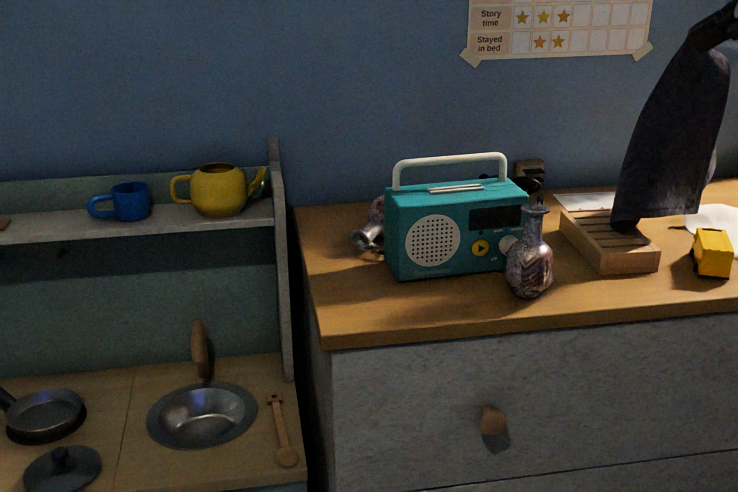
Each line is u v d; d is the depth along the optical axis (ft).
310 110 3.806
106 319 3.973
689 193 3.313
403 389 2.947
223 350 4.168
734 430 3.346
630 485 3.369
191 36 3.567
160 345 4.089
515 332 2.911
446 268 3.155
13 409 3.667
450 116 3.948
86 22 3.463
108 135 3.681
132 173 3.775
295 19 3.619
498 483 3.227
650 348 3.080
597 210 3.619
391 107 3.873
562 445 3.205
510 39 3.835
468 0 3.727
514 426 3.118
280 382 3.967
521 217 3.147
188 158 3.795
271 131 3.814
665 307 2.987
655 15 3.925
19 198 3.645
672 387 3.184
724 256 3.098
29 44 3.458
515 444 3.157
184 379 3.995
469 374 2.974
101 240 3.799
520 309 2.938
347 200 4.034
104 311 3.954
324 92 3.783
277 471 3.350
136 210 3.535
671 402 3.216
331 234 3.602
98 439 3.552
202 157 3.805
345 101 3.819
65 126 3.629
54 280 3.839
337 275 3.209
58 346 3.987
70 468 3.313
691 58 3.128
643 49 3.980
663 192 3.208
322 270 3.252
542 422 3.136
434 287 3.107
